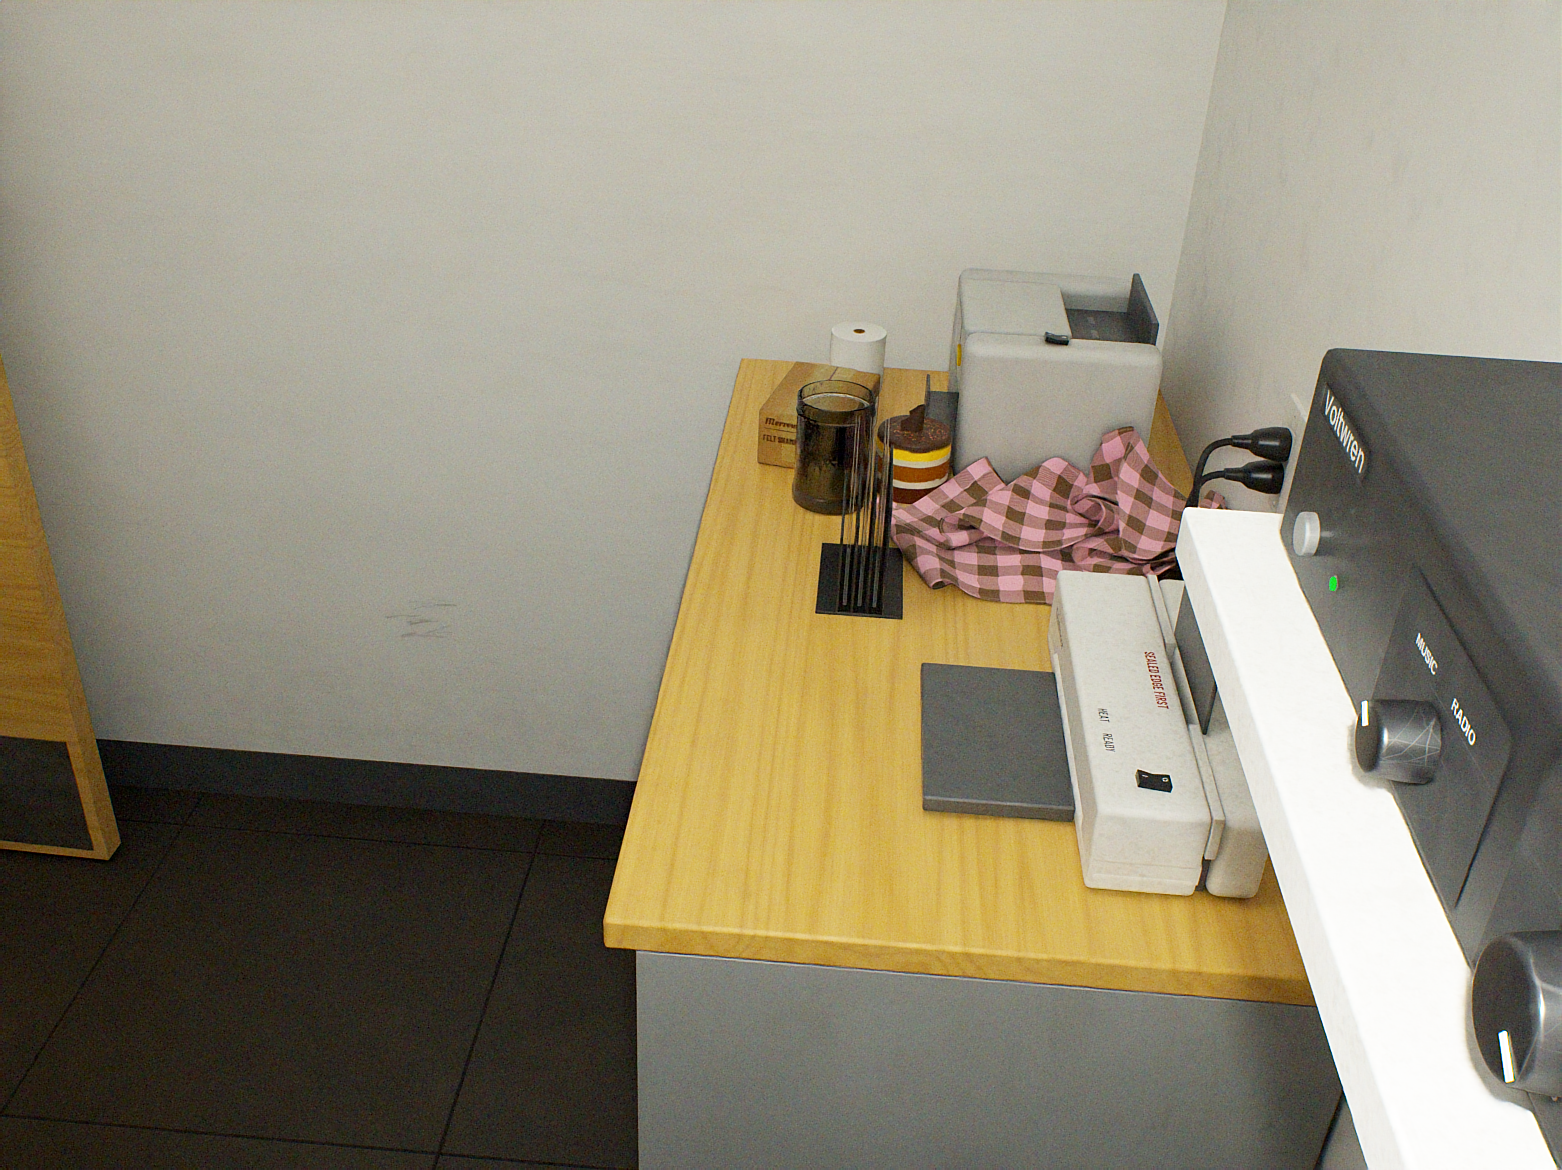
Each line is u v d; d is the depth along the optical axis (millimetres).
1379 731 355
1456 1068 316
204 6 1908
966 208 1974
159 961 2254
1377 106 1248
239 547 2330
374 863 2458
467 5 1885
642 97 1929
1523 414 426
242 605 2387
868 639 1455
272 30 1918
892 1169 1234
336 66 1936
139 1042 2121
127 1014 2163
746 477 1740
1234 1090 1158
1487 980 284
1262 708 427
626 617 2346
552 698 2439
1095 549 1605
